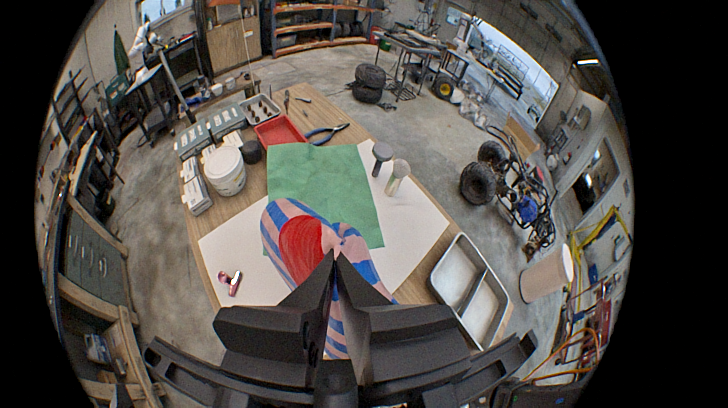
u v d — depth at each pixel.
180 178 0.451
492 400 0.156
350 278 0.087
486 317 0.333
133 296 0.800
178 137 0.482
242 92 2.129
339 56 2.992
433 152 1.847
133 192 1.239
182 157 0.456
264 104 0.644
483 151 1.688
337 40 3.276
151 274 0.938
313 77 2.413
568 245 1.451
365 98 2.071
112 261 0.682
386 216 0.451
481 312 0.340
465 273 0.392
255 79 1.346
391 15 3.888
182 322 0.846
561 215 1.786
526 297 1.031
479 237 1.382
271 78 2.348
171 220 1.182
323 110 0.646
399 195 0.486
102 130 1.045
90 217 0.511
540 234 1.069
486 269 0.363
